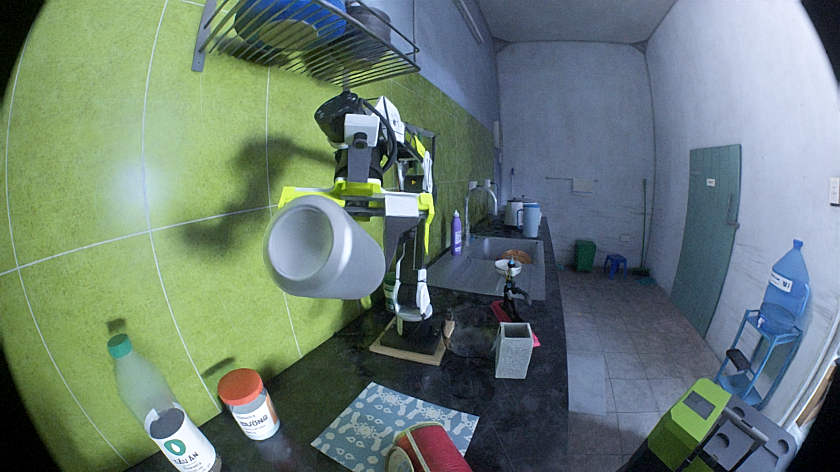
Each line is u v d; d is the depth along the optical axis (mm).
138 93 191
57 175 90
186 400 260
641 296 2079
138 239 226
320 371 501
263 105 417
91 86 112
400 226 279
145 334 221
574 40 2545
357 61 471
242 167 398
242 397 275
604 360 1355
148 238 242
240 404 270
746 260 799
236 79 349
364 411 396
